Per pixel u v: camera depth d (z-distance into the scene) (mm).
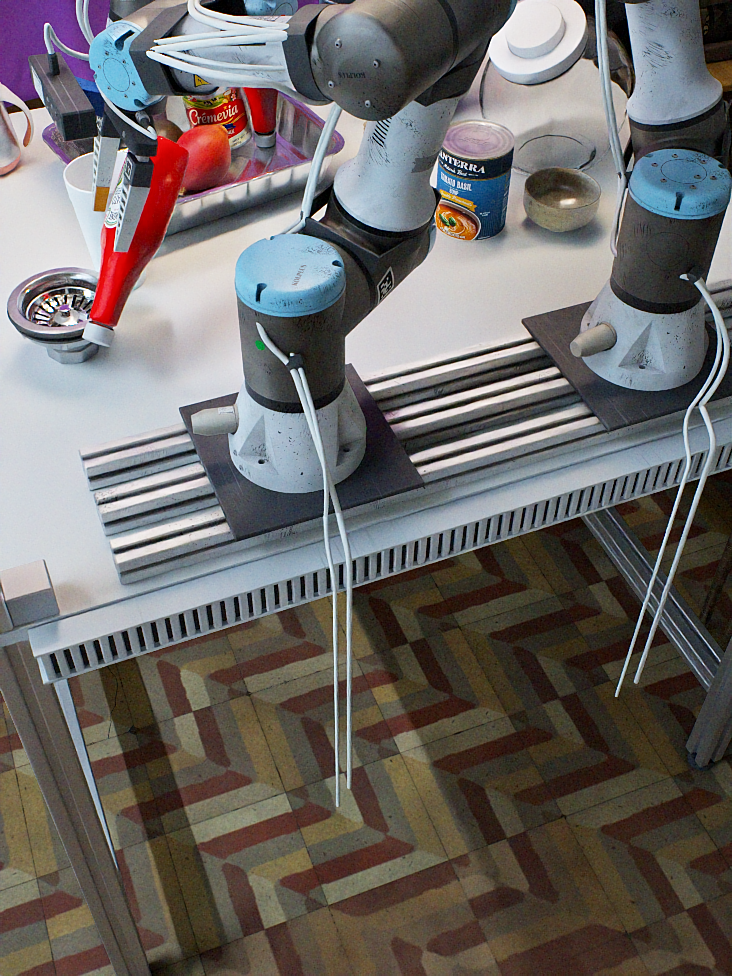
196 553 1000
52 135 1412
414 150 896
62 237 1350
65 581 993
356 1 752
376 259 943
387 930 1672
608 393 1115
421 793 1825
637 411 1097
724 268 1321
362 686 1963
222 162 1382
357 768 1854
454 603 2089
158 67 827
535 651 2017
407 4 746
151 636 985
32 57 1030
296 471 1000
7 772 1843
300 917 1684
